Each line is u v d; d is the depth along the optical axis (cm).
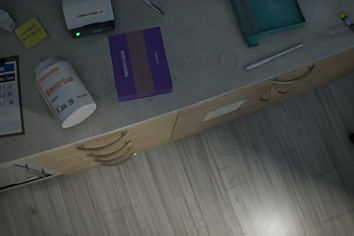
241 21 119.4
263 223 184.4
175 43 117.1
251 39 117.7
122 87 103.7
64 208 174.4
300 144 202.8
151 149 192.0
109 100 107.8
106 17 106.3
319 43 123.6
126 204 179.7
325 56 122.1
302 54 121.3
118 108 107.3
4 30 111.1
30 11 114.6
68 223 171.9
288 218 186.8
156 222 178.3
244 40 120.4
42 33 111.5
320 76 169.2
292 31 123.9
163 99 110.1
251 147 199.0
